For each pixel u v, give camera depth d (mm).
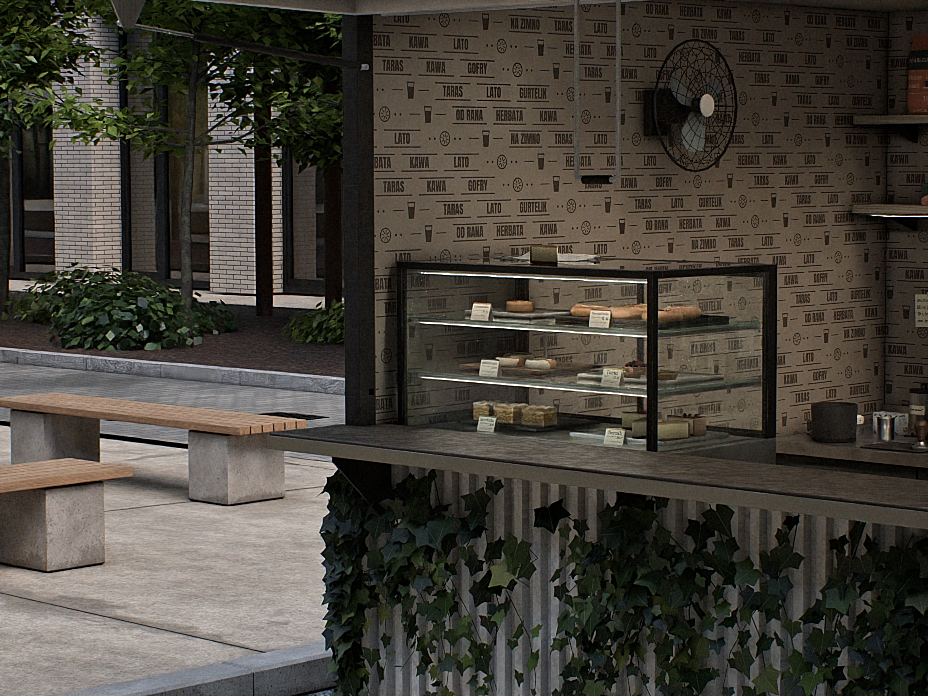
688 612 5683
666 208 7372
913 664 5170
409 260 6566
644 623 5685
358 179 6409
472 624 6087
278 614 9539
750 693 5460
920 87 7921
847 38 8028
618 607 5699
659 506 5657
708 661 5649
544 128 6942
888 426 7753
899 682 5173
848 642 5298
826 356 8037
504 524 6082
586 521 5809
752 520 5533
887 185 8241
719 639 5532
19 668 8550
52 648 8896
